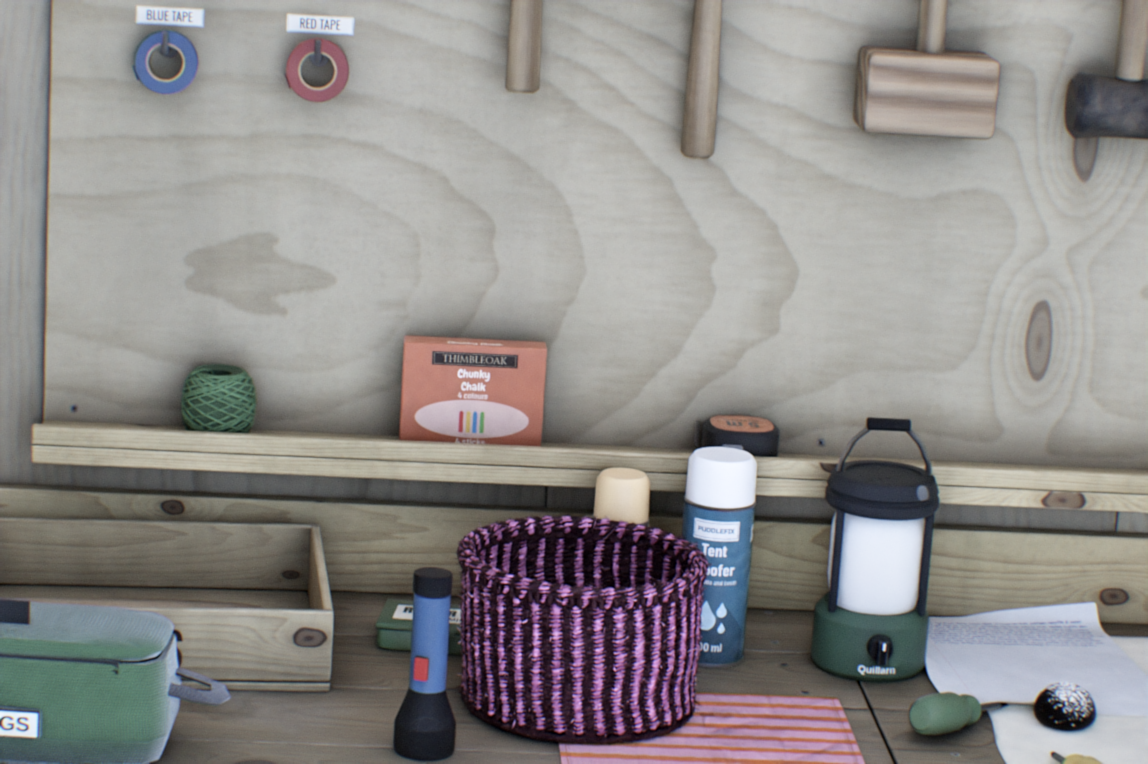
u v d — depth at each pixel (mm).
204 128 2816
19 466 2899
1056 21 2836
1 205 2837
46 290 2845
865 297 2891
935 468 2837
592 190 2851
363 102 2818
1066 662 2849
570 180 2847
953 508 2962
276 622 2621
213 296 2855
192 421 2815
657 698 2566
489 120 2829
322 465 2803
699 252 2871
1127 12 2789
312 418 2889
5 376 2877
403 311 2869
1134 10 2785
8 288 2856
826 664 2775
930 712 2594
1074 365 2919
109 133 2812
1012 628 2942
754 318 2890
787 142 2850
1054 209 2880
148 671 2412
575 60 2820
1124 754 2615
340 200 2839
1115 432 2938
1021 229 2883
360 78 2812
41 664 2406
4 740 2418
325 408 2888
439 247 2856
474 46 2811
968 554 2951
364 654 2750
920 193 2869
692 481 2749
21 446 2894
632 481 2749
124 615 2472
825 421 2919
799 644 2856
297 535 2876
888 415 2921
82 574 2859
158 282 2849
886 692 2737
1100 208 2882
